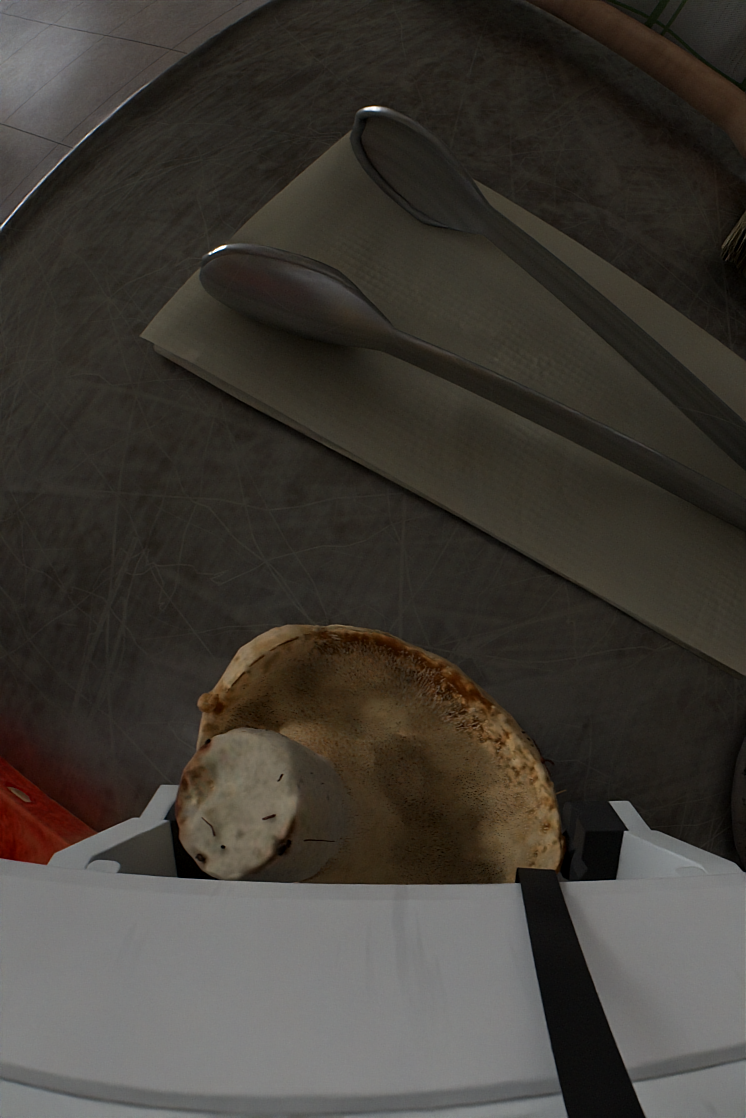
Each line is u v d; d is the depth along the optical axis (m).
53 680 0.100
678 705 0.195
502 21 0.151
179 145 0.097
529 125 0.162
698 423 0.192
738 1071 0.067
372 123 0.116
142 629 0.114
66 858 0.063
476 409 0.156
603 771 0.181
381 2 0.122
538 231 0.163
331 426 0.132
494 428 0.159
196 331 0.107
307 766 0.092
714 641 0.197
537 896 0.082
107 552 0.108
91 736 0.107
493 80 0.153
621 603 0.180
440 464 0.150
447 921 0.075
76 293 0.090
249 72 0.103
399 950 0.067
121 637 0.111
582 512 0.174
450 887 0.083
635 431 0.182
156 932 0.053
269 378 0.121
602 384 0.176
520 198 0.163
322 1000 0.056
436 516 0.156
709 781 0.200
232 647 0.128
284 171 0.121
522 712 0.169
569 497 0.171
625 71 0.181
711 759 0.201
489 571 0.164
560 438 0.170
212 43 0.084
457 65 0.145
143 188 0.094
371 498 0.146
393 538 0.150
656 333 0.186
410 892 0.079
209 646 0.125
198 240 0.110
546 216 0.169
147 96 0.078
